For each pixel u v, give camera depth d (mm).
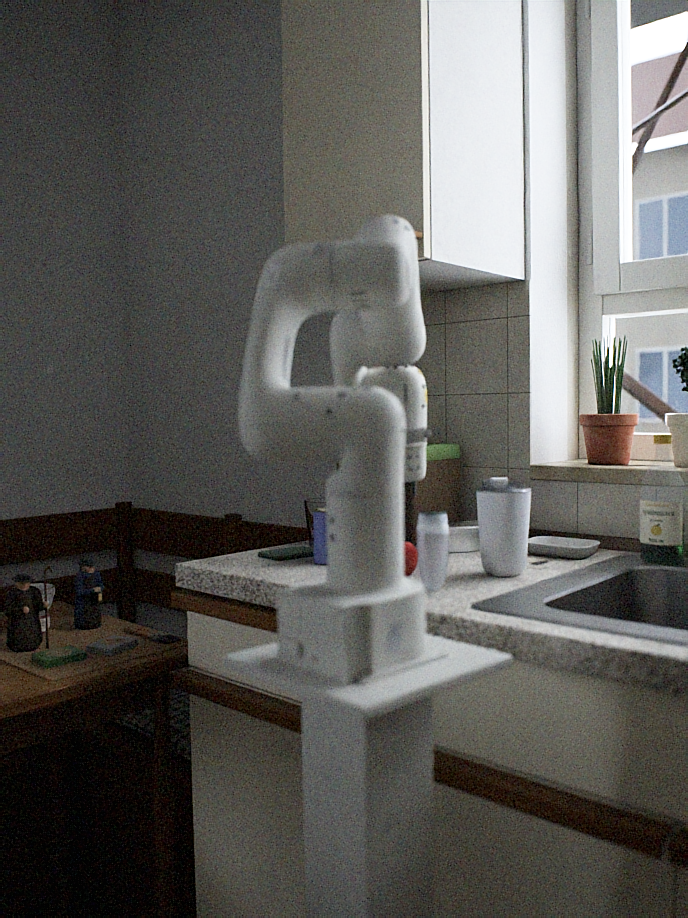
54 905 1812
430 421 1759
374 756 806
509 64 1534
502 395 1636
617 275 1651
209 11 2193
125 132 2485
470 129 1442
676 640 882
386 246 910
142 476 2508
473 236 1457
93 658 1418
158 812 1513
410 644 819
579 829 901
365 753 799
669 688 840
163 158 2361
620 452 1546
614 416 1529
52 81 2329
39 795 1831
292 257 923
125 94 2476
